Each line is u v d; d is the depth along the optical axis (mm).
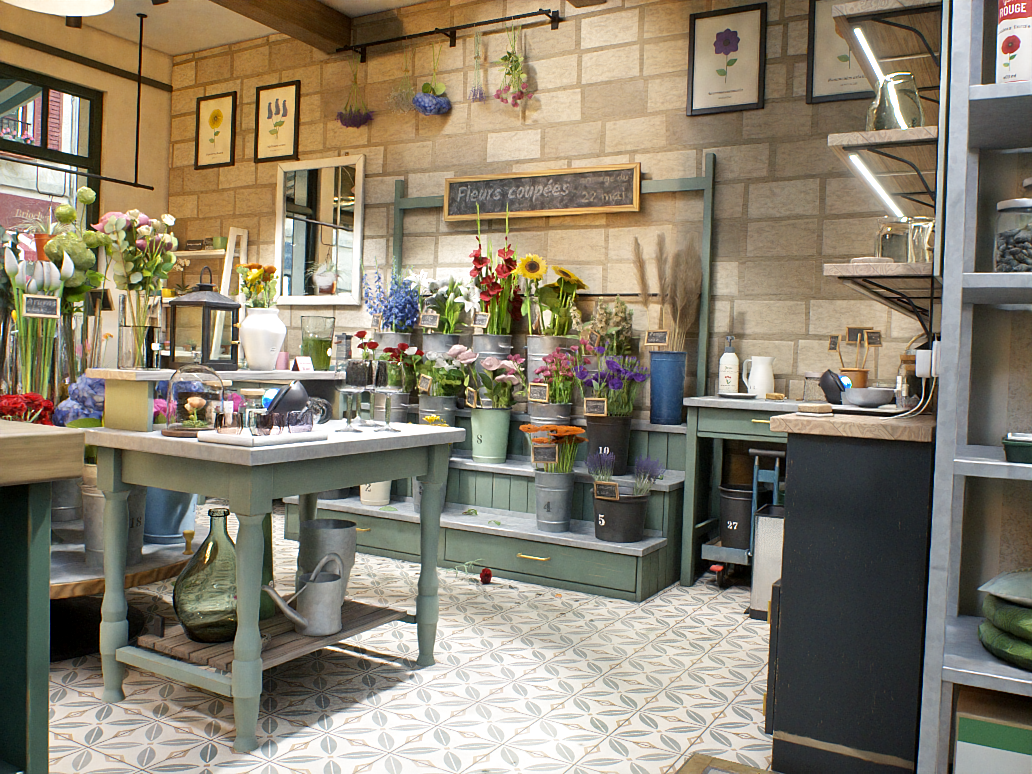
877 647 2016
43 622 726
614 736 2310
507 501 4235
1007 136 1733
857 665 2038
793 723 2111
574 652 2970
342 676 2672
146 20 5571
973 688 1687
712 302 4326
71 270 2783
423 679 2673
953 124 1525
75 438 713
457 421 4707
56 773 1985
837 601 2060
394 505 4423
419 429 2734
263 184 5822
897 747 1995
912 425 1971
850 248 4004
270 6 4860
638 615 3429
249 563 2128
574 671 2787
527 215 4734
